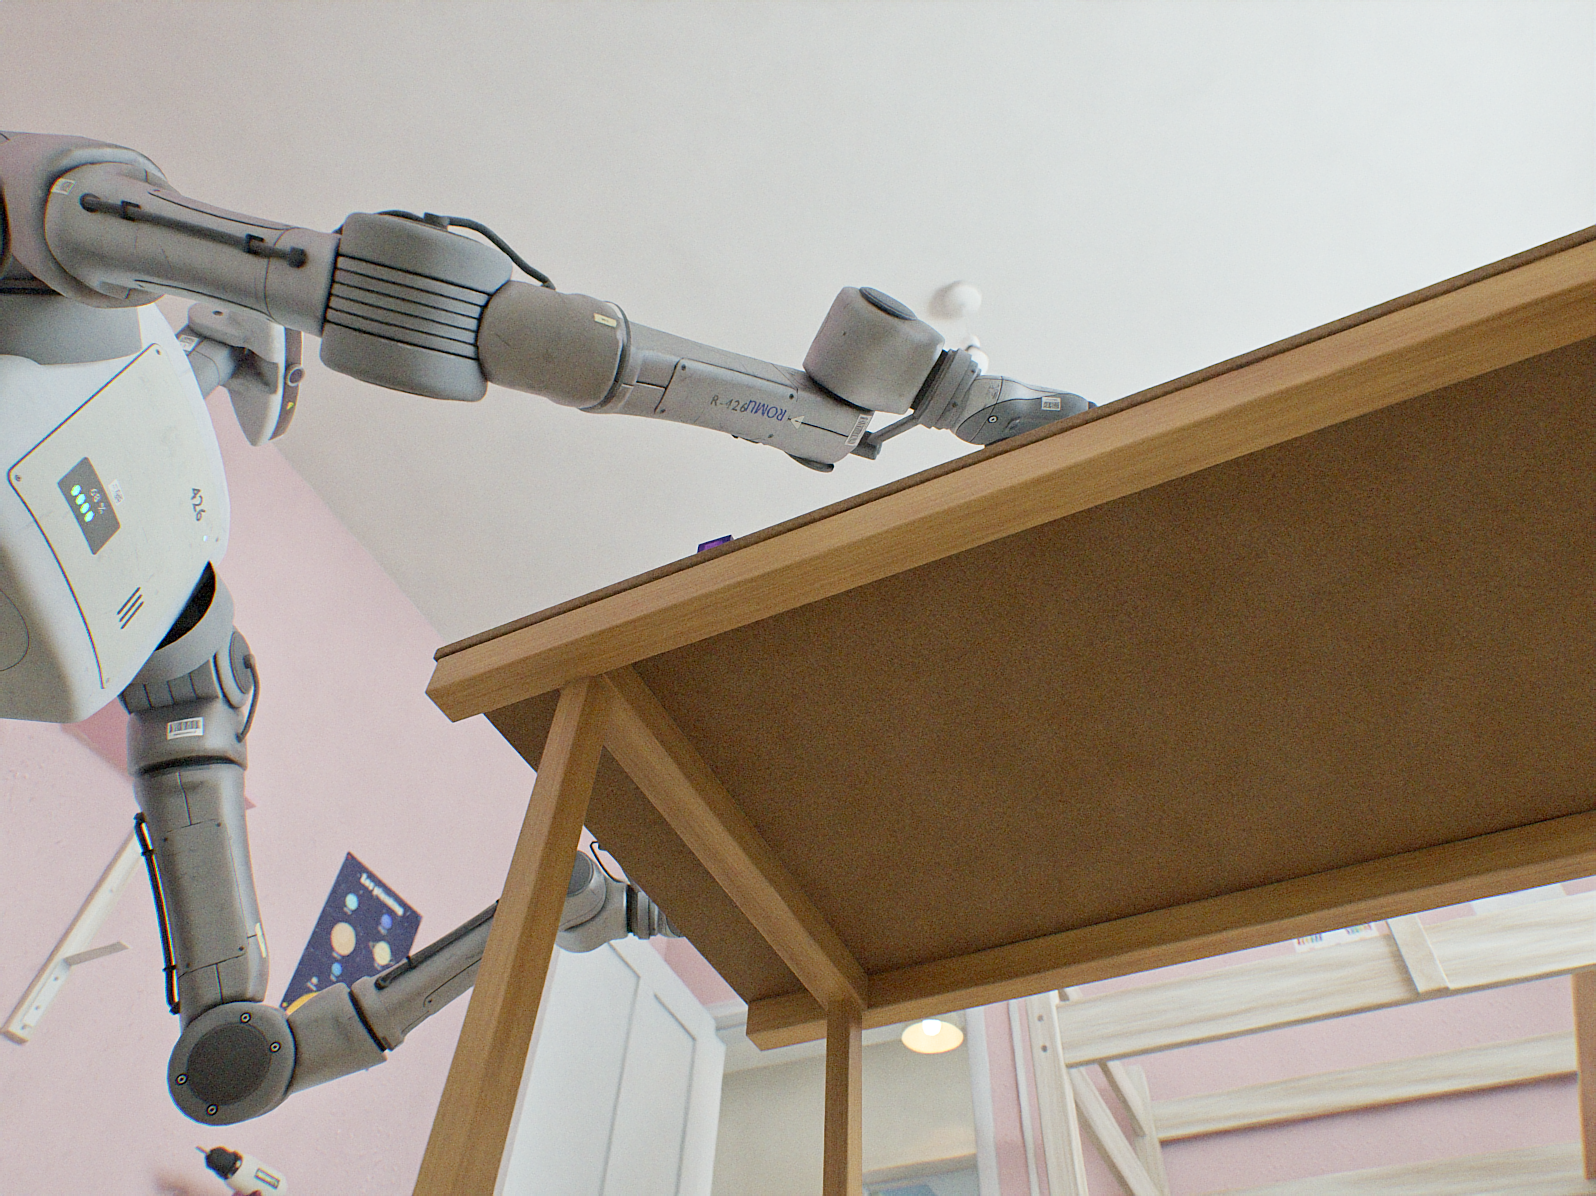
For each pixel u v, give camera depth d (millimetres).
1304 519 713
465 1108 532
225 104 2325
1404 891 896
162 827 1010
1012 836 928
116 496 869
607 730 812
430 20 2205
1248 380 634
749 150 2342
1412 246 2407
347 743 2770
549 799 687
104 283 744
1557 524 707
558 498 2936
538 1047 2624
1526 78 2183
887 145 2323
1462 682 797
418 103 2308
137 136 2375
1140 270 2471
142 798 1019
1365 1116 2528
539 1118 2549
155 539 929
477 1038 563
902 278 2509
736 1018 3541
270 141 2370
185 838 1010
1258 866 941
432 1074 2672
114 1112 1944
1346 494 700
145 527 912
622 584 779
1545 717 816
